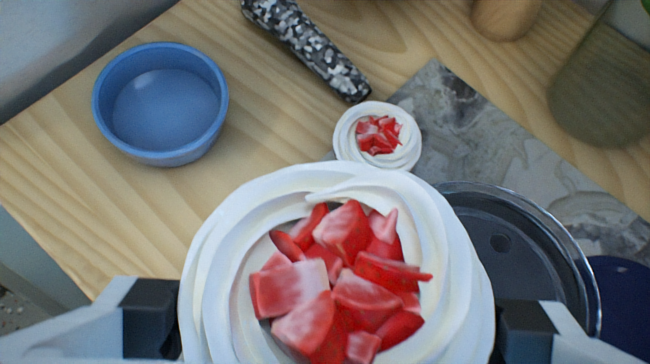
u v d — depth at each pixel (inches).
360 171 5.90
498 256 11.17
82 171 20.08
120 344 5.22
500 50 22.59
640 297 14.40
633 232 20.05
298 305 5.01
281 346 4.95
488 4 21.73
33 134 20.49
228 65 21.85
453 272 5.28
